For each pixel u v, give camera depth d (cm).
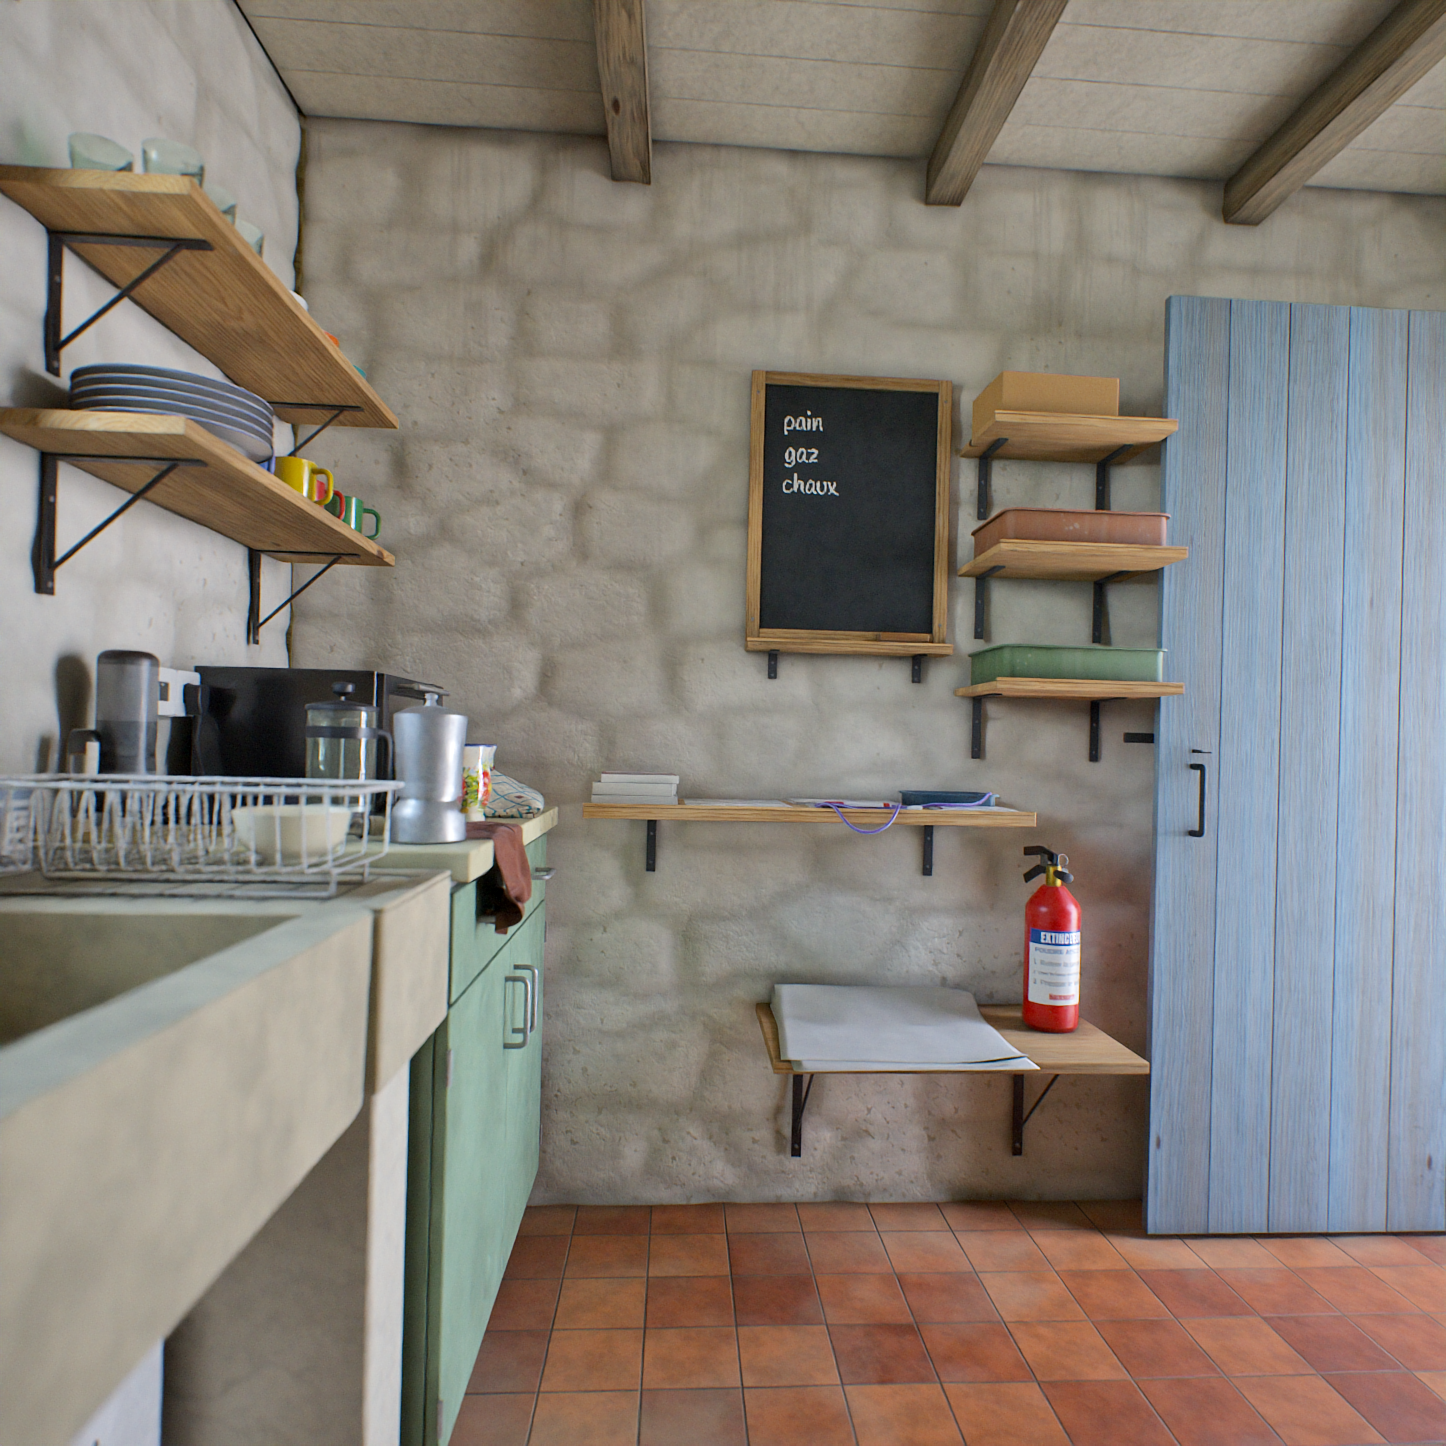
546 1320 167.8
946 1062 171.8
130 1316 49.0
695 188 211.7
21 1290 40.4
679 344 212.0
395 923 93.0
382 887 104.1
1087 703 218.3
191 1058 54.1
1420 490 204.8
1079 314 218.2
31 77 121.8
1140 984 219.2
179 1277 53.9
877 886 214.5
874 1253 192.8
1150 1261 192.6
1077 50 180.3
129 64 142.7
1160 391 219.4
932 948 215.8
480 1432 140.3
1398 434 204.5
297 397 183.6
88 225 123.0
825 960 214.0
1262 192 207.9
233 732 158.3
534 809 169.9
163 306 145.8
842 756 213.8
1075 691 189.1
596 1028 209.8
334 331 206.9
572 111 201.4
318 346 159.3
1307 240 221.7
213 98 168.4
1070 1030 194.6
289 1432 101.0
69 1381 44.1
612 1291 177.2
